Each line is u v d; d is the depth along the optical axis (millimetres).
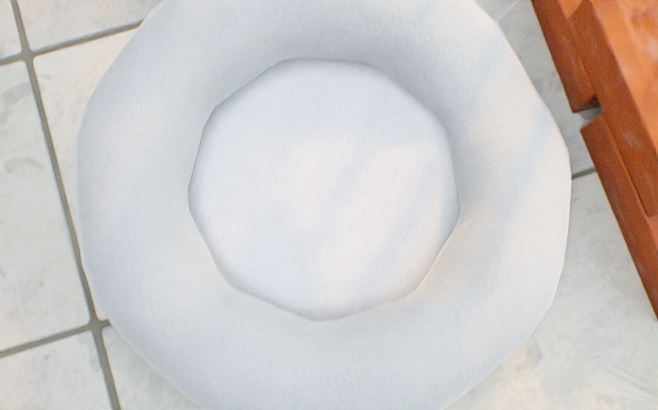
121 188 688
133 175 691
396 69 776
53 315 786
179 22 718
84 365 776
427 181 776
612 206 816
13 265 795
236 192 771
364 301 750
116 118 697
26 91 833
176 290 670
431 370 660
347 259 761
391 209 773
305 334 679
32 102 831
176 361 668
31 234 802
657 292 777
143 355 695
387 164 782
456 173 771
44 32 846
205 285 685
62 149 820
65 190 812
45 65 839
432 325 672
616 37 721
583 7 745
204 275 692
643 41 730
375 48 763
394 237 766
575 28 773
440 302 684
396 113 789
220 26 719
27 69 841
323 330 688
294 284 752
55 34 845
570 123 839
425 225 767
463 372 673
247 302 696
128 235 677
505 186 711
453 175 781
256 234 763
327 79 794
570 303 800
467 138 754
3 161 817
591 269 808
